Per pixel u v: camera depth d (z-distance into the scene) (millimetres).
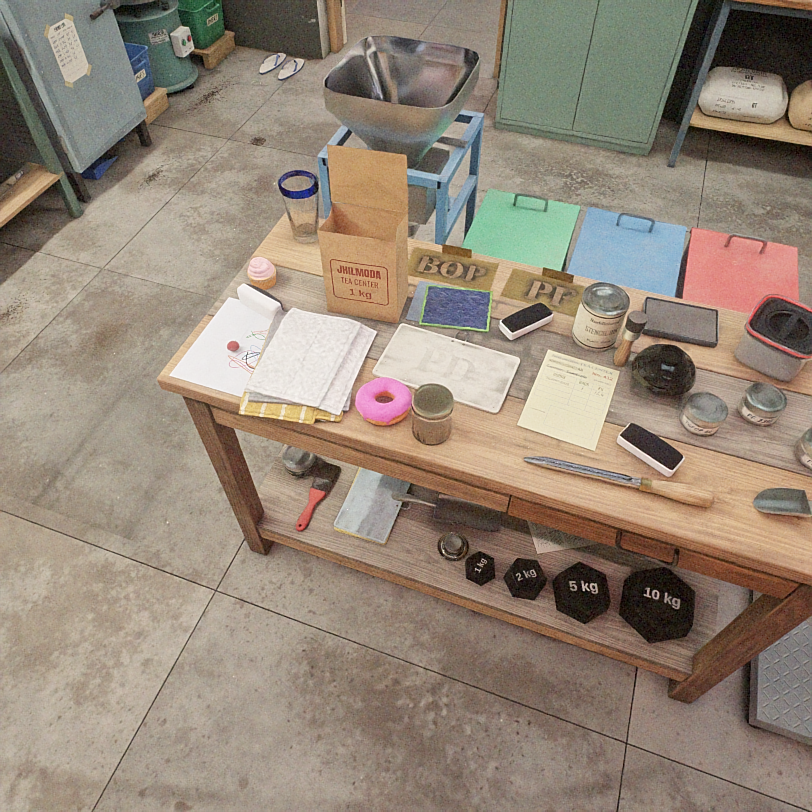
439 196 1609
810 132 2905
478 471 1136
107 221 2889
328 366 1245
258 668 1706
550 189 3017
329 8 3704
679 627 1516
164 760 1575
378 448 1179
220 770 1561
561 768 1559
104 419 2212
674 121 3380
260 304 1342
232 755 1580
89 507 2004
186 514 1986
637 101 3000
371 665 1707
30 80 2520
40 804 1520
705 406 1163
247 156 3204
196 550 1913
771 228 2827
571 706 1644
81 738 1606
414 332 1336
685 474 1130
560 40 2918
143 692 1671
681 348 1312
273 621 1782
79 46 2635
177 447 2139
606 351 1308
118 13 3307
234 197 2994
